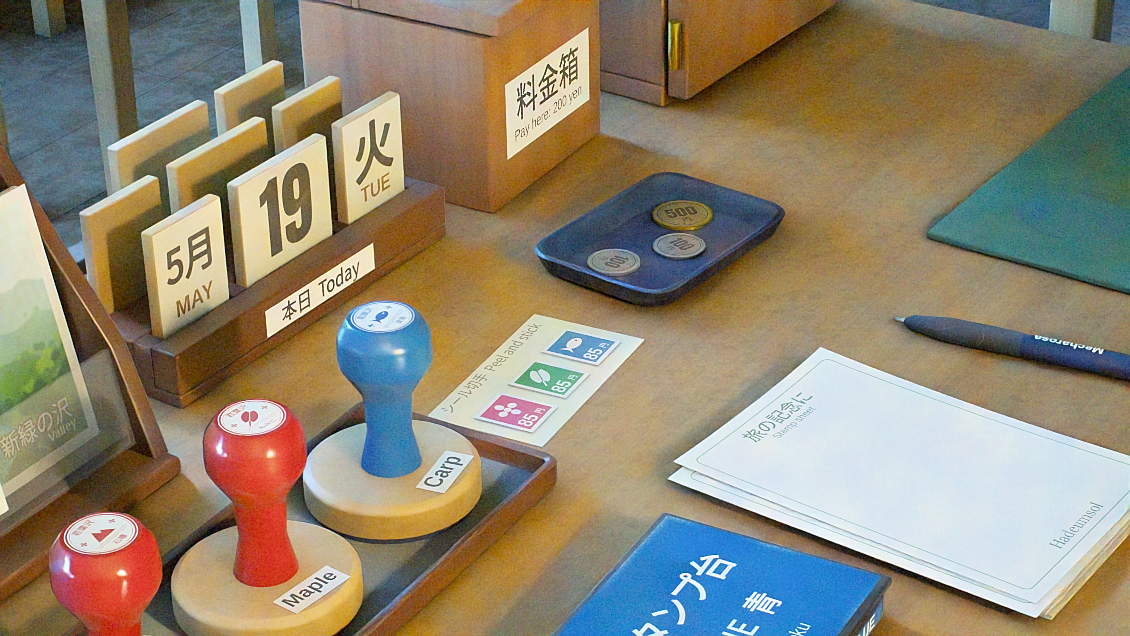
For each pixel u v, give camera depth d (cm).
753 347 99.5
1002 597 83.3
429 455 89.1
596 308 102.5
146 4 347.4
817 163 114.2
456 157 109.8
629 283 103.6
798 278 104.5
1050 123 117.6
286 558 82.3
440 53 107.7
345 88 111.3
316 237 103.0
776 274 104.9
